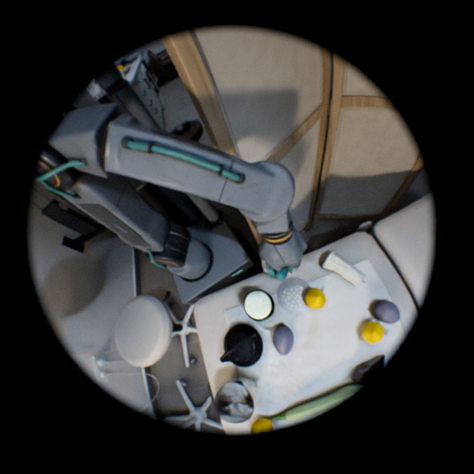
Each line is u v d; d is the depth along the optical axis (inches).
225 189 8.72
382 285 18.52
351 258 20.95
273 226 11.17
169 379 44.77
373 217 41.23
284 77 13.57
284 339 17.46
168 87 142.51
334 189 35.70
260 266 42.73
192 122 56.41
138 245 17.53
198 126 54.14
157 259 19.42
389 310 15.46
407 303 16.78
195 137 52.58
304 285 21.23
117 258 56.13
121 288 52.35
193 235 30.00
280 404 16.43
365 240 21.27
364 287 19.09
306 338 18.75
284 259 12.90
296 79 14.66
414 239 19.26
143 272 63.16
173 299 55.19
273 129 16.40
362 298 18.69
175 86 138.09
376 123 21.45
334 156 28.36
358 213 41.54
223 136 12.36
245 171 8.39
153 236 16.32
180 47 7.26
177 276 27.48
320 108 19.79
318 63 15.36
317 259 22.17
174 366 46.08
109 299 46.35
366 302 18.37
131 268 60.57
